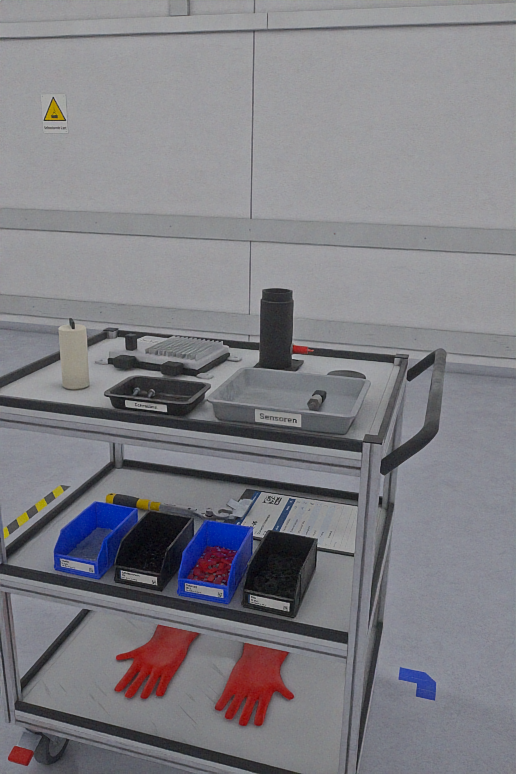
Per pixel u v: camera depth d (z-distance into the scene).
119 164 4.900
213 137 4.654
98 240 5.125
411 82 4.213
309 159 4.520
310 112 4.431
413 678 1.856
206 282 4.983
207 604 1.243
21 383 1.355
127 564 1.357
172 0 4.408
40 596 1.340
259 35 4.378
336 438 1.066
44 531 1.510
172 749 1.364
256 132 4.564
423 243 4.458
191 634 1.691
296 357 1.582
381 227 4.502
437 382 1.245
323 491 1.698
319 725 1.437
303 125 4.467
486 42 4.037
